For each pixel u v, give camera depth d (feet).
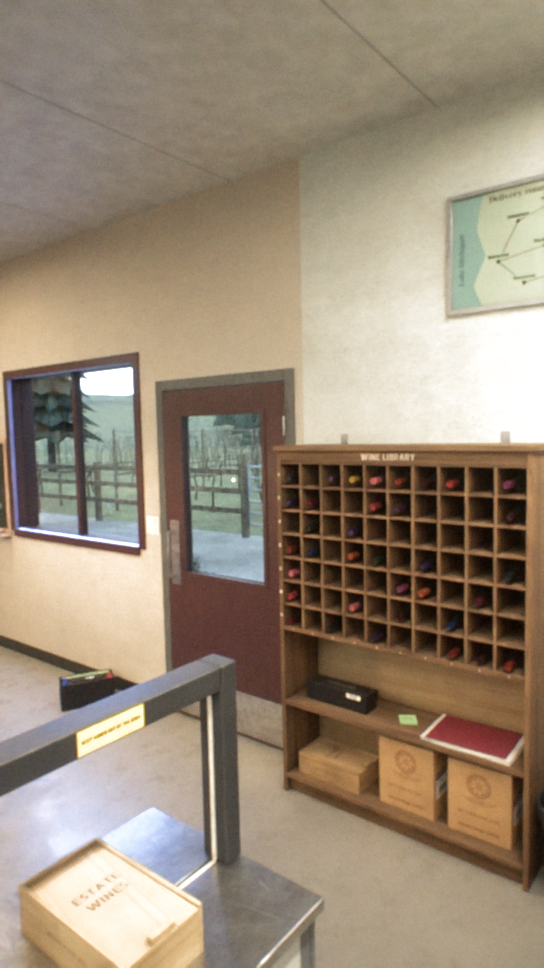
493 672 8.101
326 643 10.880
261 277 11.172
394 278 9.591
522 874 8.079
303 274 10.614
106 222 13.521
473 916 7.683
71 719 4.044
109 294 13.813
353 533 9.168
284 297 10.895
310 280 10.536
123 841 5.369
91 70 7.880
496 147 8.515
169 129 9.452
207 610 12.630
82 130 9.423
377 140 9.586
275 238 10.915
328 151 10.129
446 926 7.538
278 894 4.715
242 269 11.426
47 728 3.926
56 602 16.084
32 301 15.687
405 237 9.428
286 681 10.317
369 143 9.672
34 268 15.520
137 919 4.081
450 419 9.217
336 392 10.393
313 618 10.161
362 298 9.957
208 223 11.850
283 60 7.758
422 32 7.269
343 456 9.249
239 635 12.137
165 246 12.612
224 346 11.844
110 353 13.952
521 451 7.621
